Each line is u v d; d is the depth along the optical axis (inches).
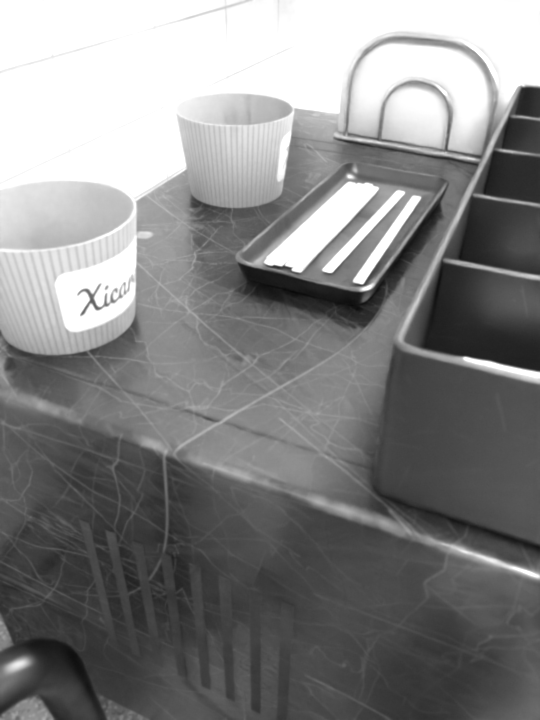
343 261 15.49
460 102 20.94
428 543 9.12
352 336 13.13
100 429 10.94
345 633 11.18
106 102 23.10
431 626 10.08
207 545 11.48
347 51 21.80
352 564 10.05
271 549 10.73
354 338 13.07
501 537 9.10
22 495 13.35
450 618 9.78
